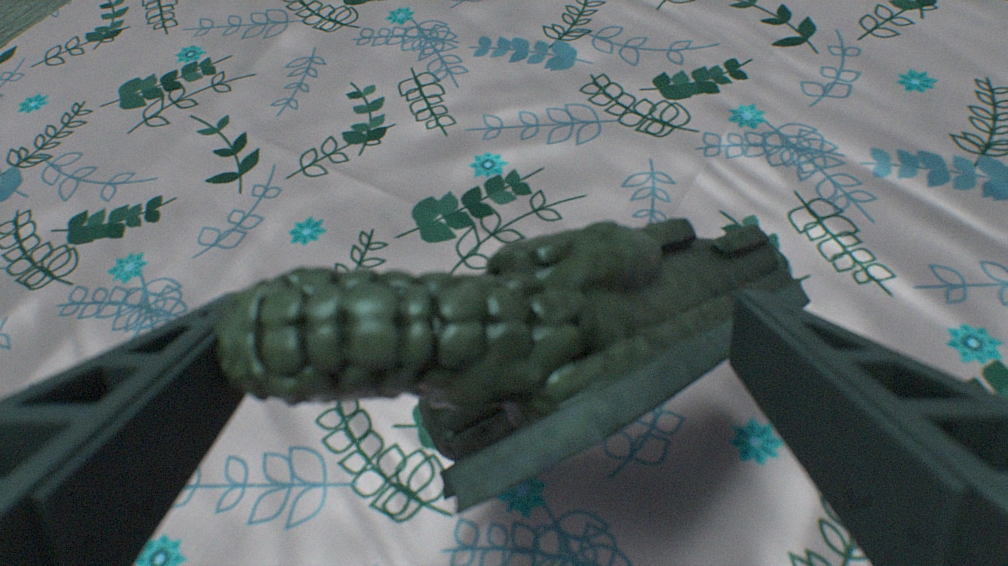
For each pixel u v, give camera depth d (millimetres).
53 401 79
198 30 379
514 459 93
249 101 338
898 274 243
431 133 311
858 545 77
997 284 237
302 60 353
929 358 224
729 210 268
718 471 210
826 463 84
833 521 198
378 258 272
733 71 314
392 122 318
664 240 133
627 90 314
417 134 312
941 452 65
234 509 219
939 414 73
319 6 380
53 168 324
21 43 389
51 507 61
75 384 82
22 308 276
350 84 338
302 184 301
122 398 76
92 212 304
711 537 199
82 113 346
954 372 220
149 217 299
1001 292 235
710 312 129
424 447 224
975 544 60
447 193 289
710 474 209
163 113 340
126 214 301
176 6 395
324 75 344
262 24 376
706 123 296
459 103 321
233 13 385
